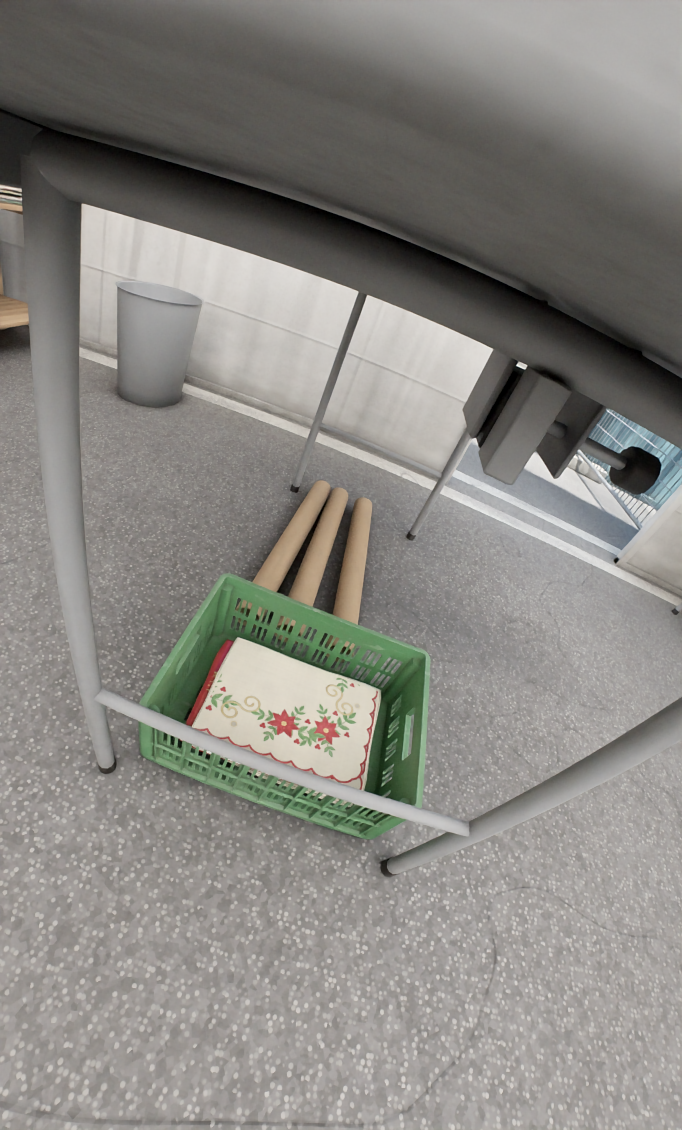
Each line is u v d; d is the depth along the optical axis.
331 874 0.544
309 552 1.030
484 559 1.390
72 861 0.455
